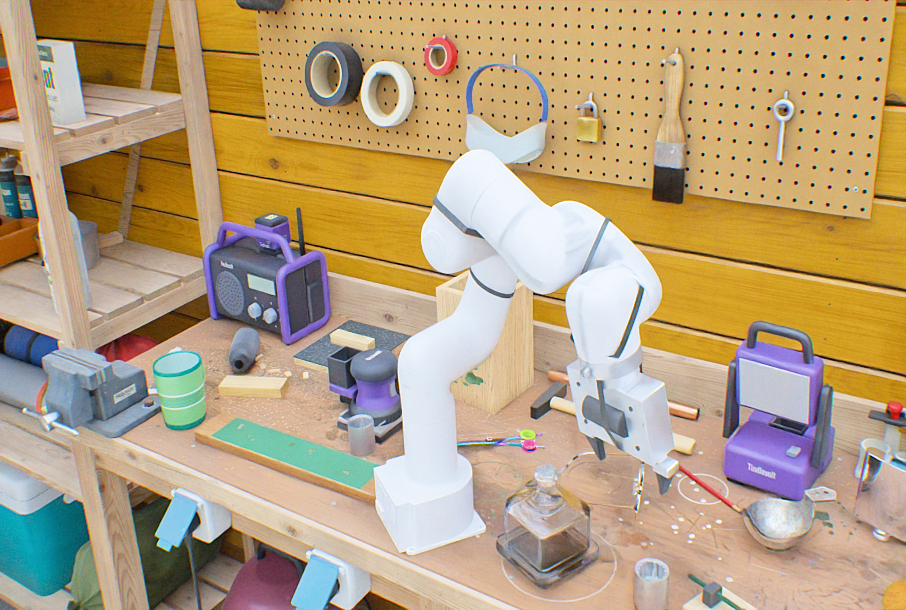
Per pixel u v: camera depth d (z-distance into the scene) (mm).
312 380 1884
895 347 1481
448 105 1794
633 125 1591
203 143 2206
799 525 1369
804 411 1409
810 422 1414
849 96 1384
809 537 1374
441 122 1815
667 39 1512
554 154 1695
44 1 2442
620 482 1520
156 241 2487
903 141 1383
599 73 1597
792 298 1551
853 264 1478
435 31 1759
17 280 2314
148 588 2460
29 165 1883
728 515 1430
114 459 1837
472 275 1383
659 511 1448
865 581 1286
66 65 1969
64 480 2259
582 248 1123
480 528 1423
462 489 1394
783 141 1449
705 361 1670
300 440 1644
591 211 1143
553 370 1822
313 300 2067
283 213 2178
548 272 1103
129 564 1998
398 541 1382
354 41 1875
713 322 1645
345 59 1834
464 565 1359
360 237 2063
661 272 1673
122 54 2329
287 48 1982
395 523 1383
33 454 2372
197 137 2195
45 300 2190
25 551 2584
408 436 1382
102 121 2018
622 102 1590
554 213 1130
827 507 1435
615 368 1090
